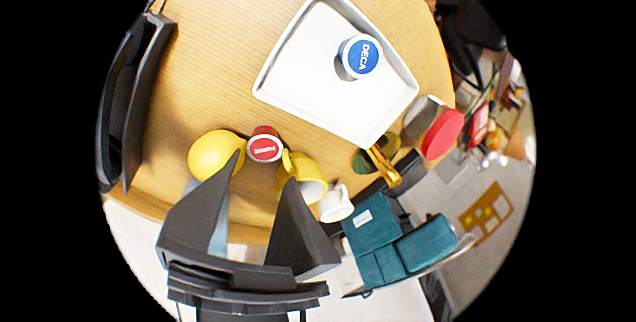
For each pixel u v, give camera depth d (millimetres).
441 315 357
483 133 549
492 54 553
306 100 152
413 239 200
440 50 139
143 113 91
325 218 258
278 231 106
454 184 1612
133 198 137
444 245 153
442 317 339
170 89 100
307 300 52
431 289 582
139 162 116
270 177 223
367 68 116
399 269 188
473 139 569
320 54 123
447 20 401
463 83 1343
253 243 292
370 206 295
